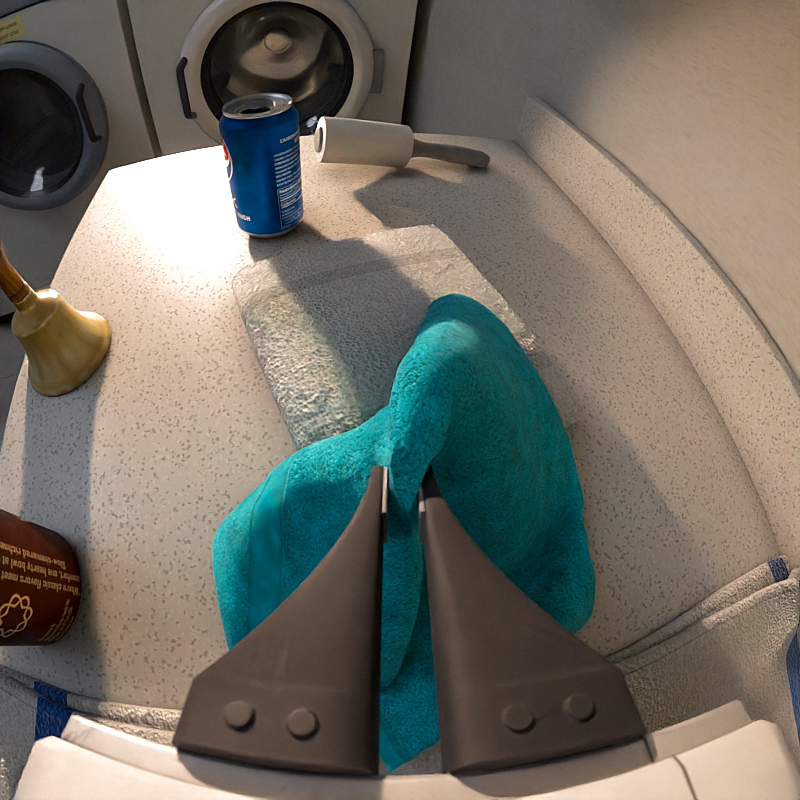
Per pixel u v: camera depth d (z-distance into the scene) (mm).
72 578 158
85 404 223
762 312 246
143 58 574
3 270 155
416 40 794
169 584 179
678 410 282
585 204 408
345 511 135
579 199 415
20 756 98
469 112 657
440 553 78
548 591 170
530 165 469
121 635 159
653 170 320
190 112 684
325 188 373
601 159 359
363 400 205
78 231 313
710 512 238
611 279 356
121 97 632
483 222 371
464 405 121
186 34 567
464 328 152
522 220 385
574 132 384
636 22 253
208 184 365
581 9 310
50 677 135
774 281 227
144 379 239
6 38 363
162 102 690
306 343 224
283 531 151
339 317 236
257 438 229
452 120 735
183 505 202
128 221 325
